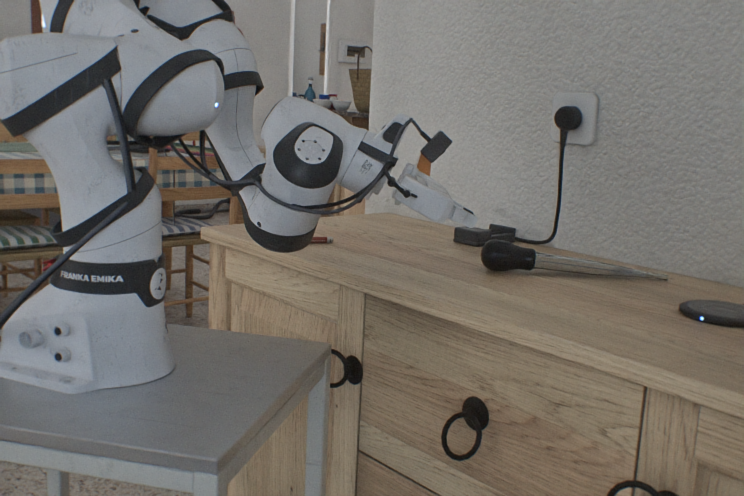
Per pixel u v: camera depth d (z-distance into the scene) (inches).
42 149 34.49
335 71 327.78
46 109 33.12
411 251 50.88
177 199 121.83
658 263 48.95
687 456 30.35
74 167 34.38
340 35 326.24
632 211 49.97
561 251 53.28
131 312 36.18
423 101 62.89
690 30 46.15
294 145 41.32
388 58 65.47
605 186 51.26
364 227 59.08
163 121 35.85
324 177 41.32
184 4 45.48
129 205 34.99
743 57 44.03
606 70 50.48
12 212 141.55
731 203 45.24
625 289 43.21
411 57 63.46
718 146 45.51
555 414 34.86
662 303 40.52
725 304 39.39
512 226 57.27
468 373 38.57
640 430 31.91
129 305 36.10
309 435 44.02
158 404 34.31
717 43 45.04
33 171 107.21
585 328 35.39
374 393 44.07
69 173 34.59
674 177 47.68
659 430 31.14
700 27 45.70
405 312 41.58
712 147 45.78
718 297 42.38
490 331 36.65
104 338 35.57
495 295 40.55
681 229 47.63
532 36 54.52
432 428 40.81
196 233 129.52
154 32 36.33
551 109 53.87
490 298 39.90
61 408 33.42
